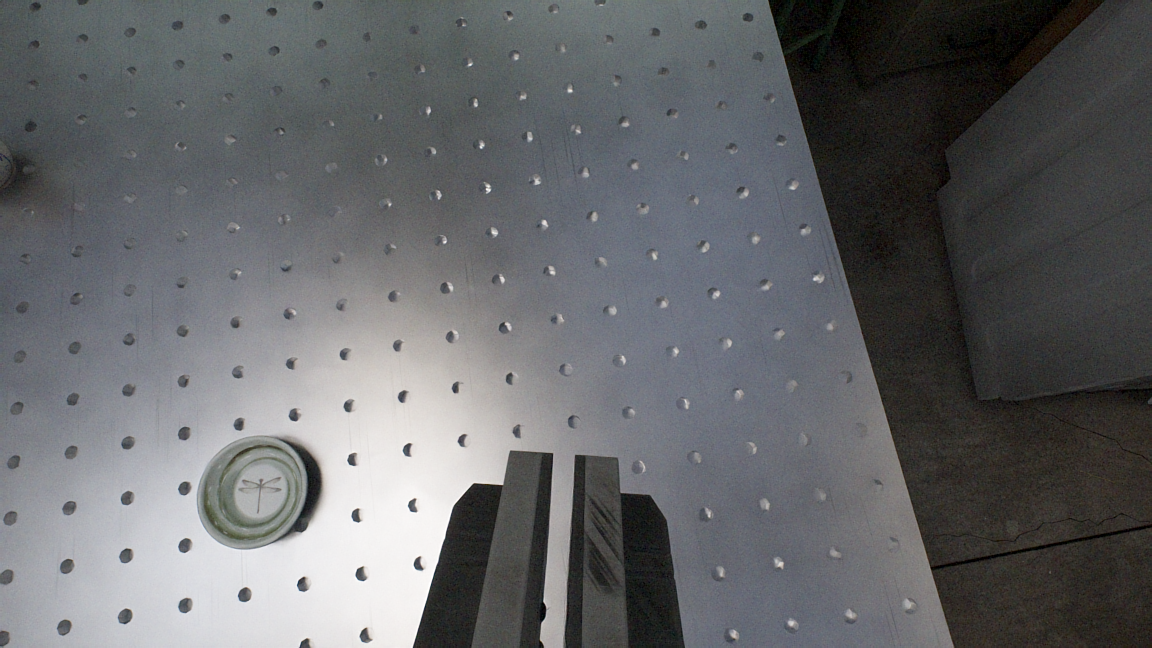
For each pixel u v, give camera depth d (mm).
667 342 600
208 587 556
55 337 615
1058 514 1379
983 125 1377
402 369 600
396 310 614
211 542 565
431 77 677
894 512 559
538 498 86
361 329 610
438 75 677
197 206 645
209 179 653
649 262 620
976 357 1438
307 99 673
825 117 1625
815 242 622
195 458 584
